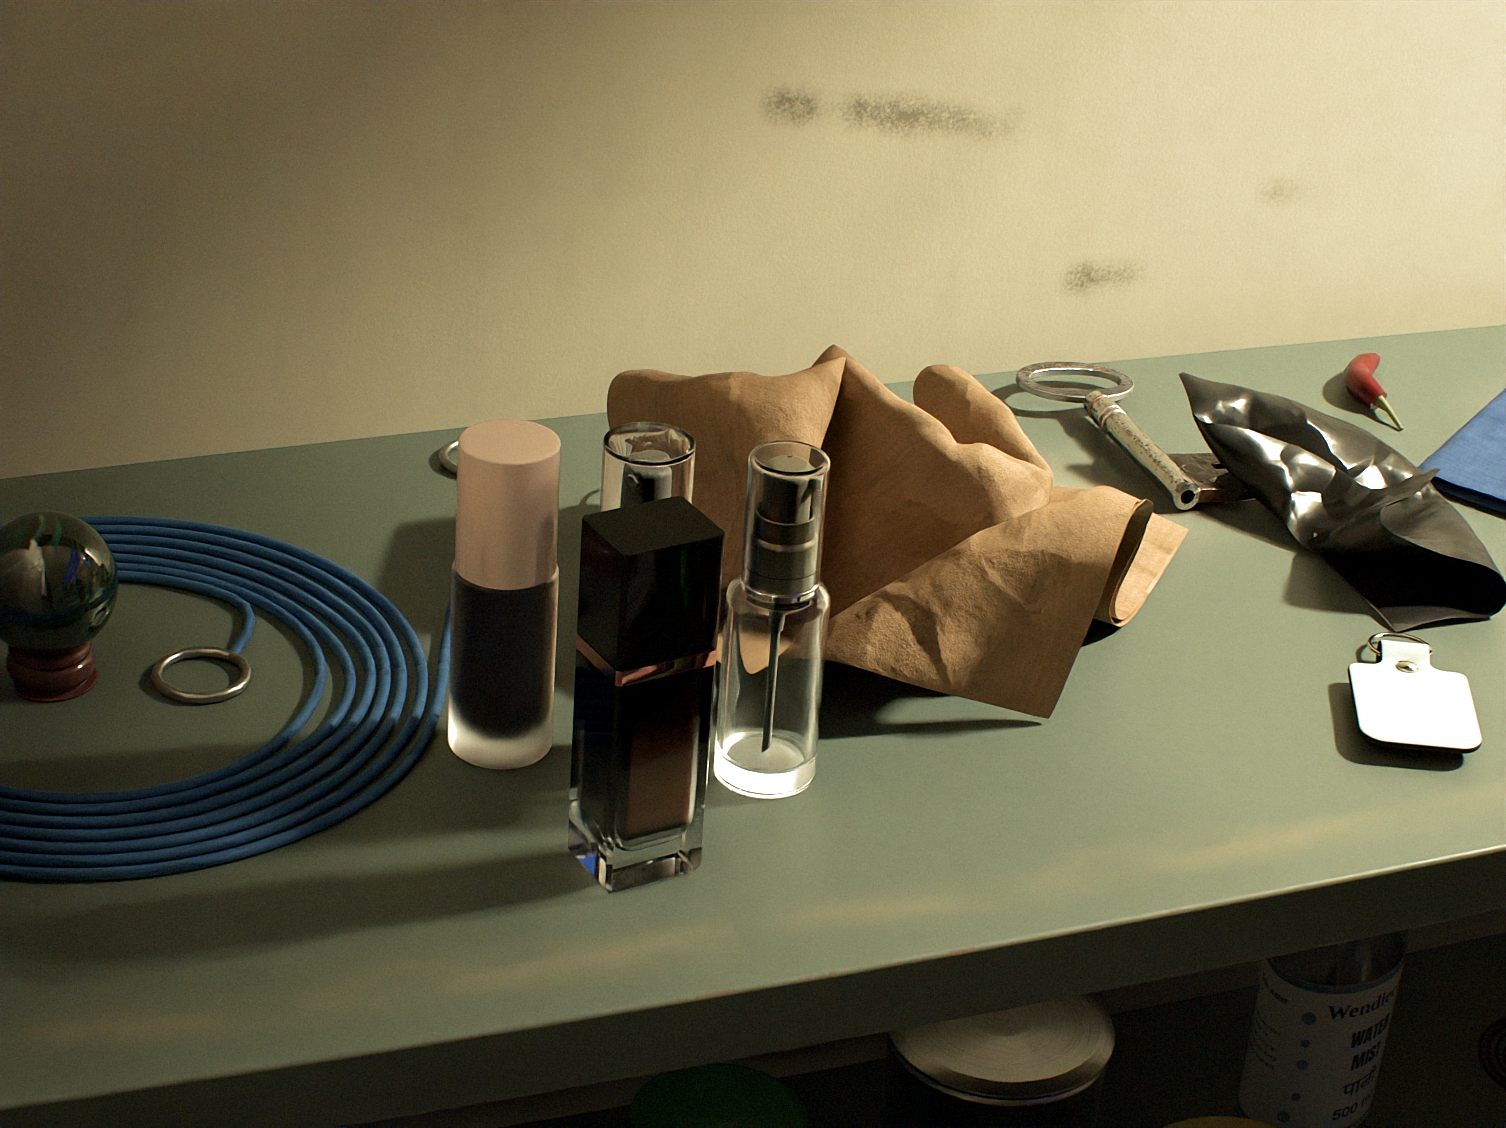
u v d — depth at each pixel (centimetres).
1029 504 108.4
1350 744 106.1
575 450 122.6
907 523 109.0
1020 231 132.1
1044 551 104.2
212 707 103.3
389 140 119.3
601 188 123.7
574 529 116.5
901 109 127.0
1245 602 114.9
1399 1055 151.5
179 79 114.8
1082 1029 135.7
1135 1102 147.1
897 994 93.6
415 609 110.3
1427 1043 152.5
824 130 126.2
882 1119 137.8
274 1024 87.9
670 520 91.3
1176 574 116.6
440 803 99.0
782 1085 135.9
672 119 123.4
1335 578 117.2
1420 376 135.1
